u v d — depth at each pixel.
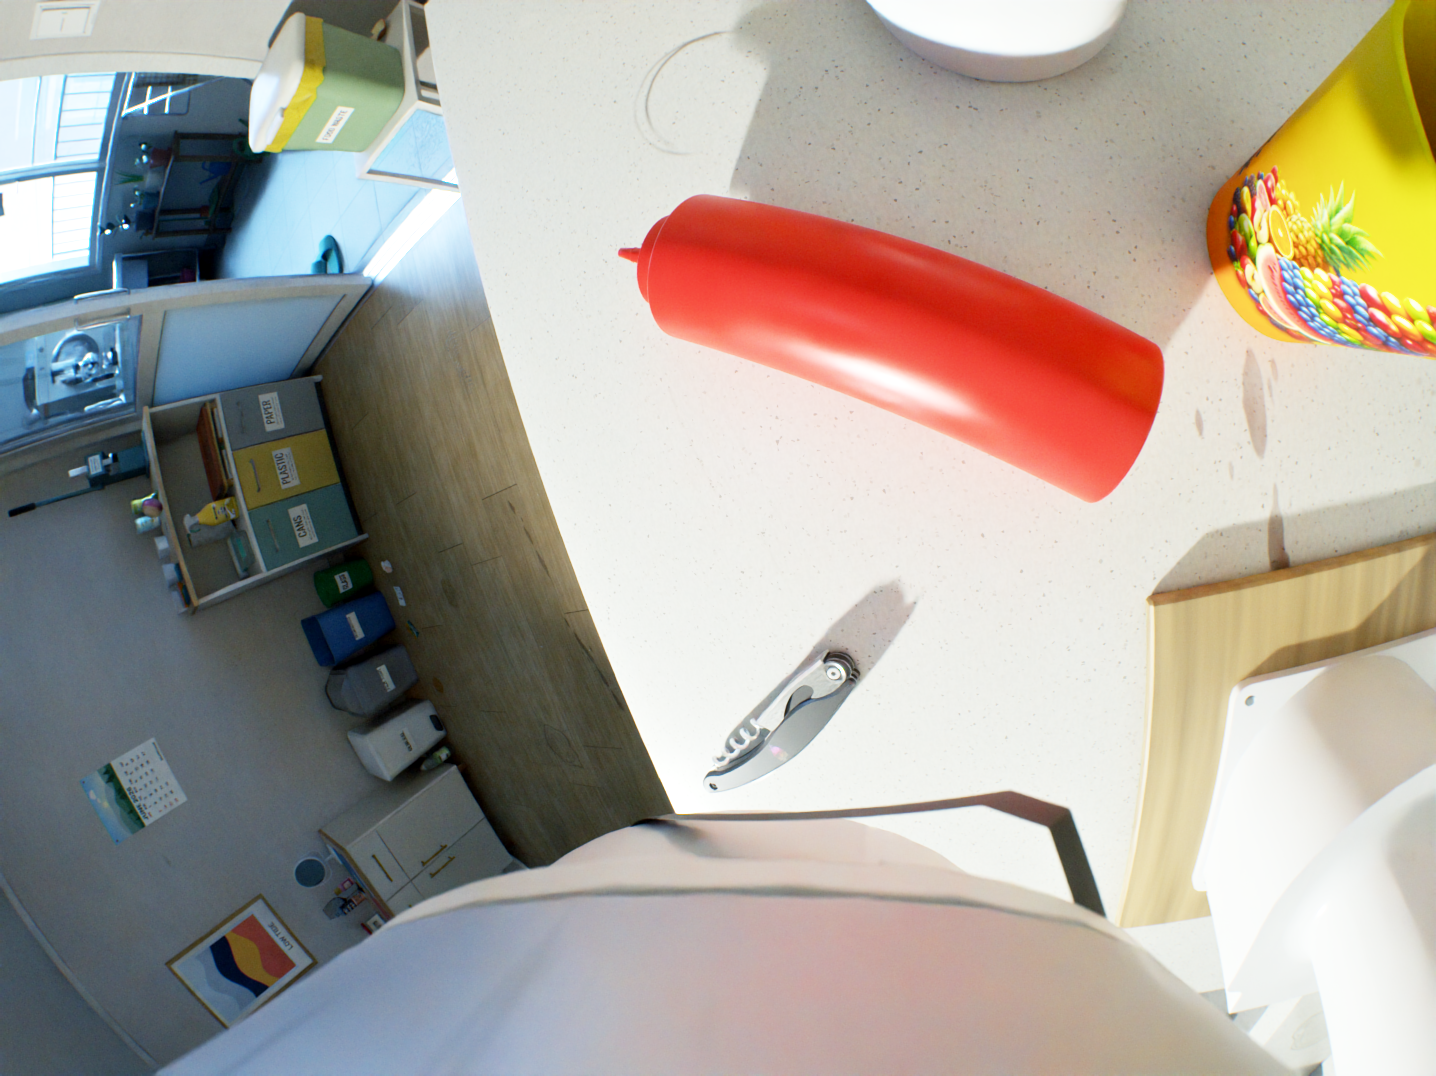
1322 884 0.079
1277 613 0.130
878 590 0.215
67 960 0.570
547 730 1.860
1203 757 0.158
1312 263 0.060
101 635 1.150
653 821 0.069
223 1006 1.095
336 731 2.057
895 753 0.237
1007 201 0.142
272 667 1.841
